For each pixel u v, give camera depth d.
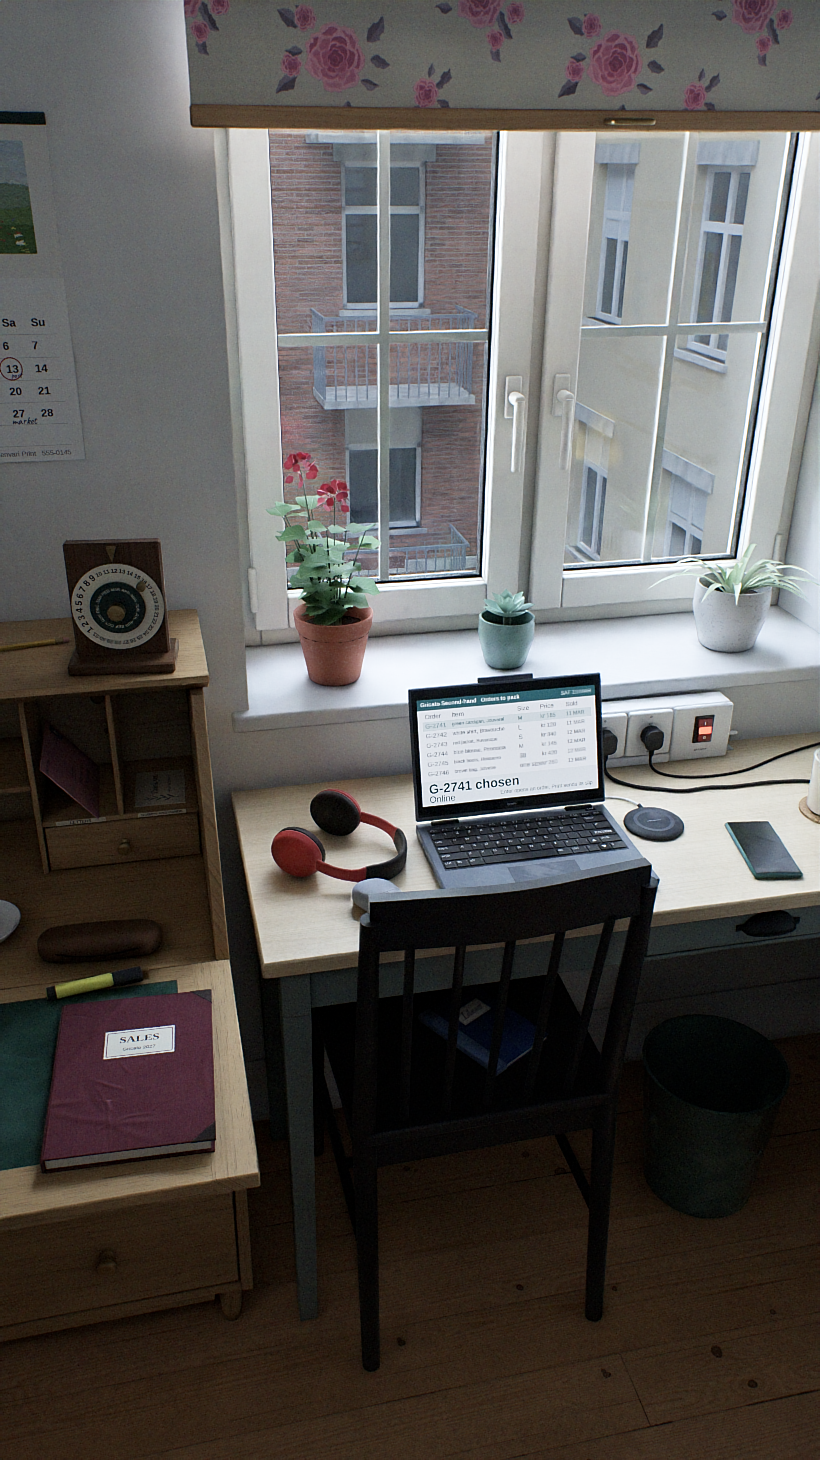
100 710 1.784
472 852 1.711
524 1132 1.703
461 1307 1.890
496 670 2.026
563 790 1.819
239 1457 1.675
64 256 1.528
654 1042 2.094
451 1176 2.130
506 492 2.071
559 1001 1.879
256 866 1.707
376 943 1.421
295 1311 1.882
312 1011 2.003
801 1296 1.915
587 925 1.483
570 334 1.971
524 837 1.752
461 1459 1.674
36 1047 1.367
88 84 1.451
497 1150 2.186
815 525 2.175
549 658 2.076
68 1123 1.236
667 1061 2.141
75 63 1.438
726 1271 1.955
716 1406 1.748
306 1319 1.866
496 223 1.898
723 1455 1.683
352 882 1.670
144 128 1.484
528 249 1.894
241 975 2.108
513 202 1.857
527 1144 2.199
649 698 1.998
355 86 1.473
